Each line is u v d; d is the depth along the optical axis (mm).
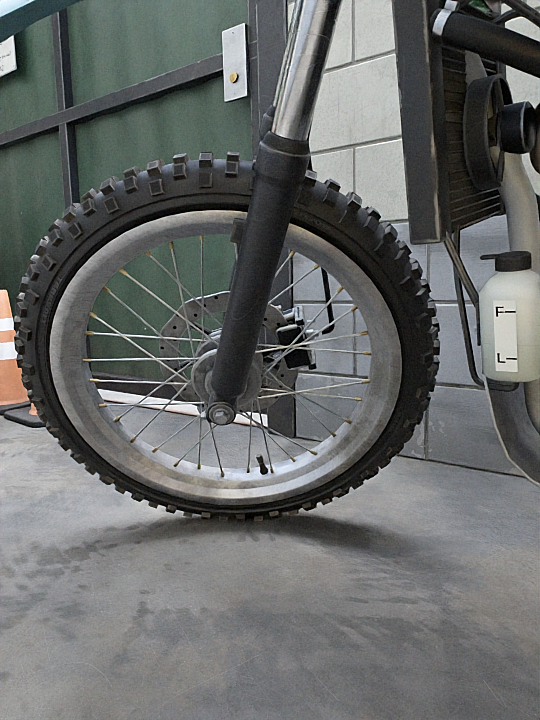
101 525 1079
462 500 1152
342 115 1431
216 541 999
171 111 1873
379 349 875
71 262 796
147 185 741
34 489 1282
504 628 730
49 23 2236
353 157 1431
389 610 776
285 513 1111
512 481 1251
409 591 822
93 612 791
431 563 901
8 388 2142
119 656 695
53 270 800
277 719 588
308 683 639
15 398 2157
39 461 1489
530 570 871
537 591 813
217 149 1772
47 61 2273
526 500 1143
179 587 850
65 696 629
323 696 619
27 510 1162
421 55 500
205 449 1557
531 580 843
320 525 1052
